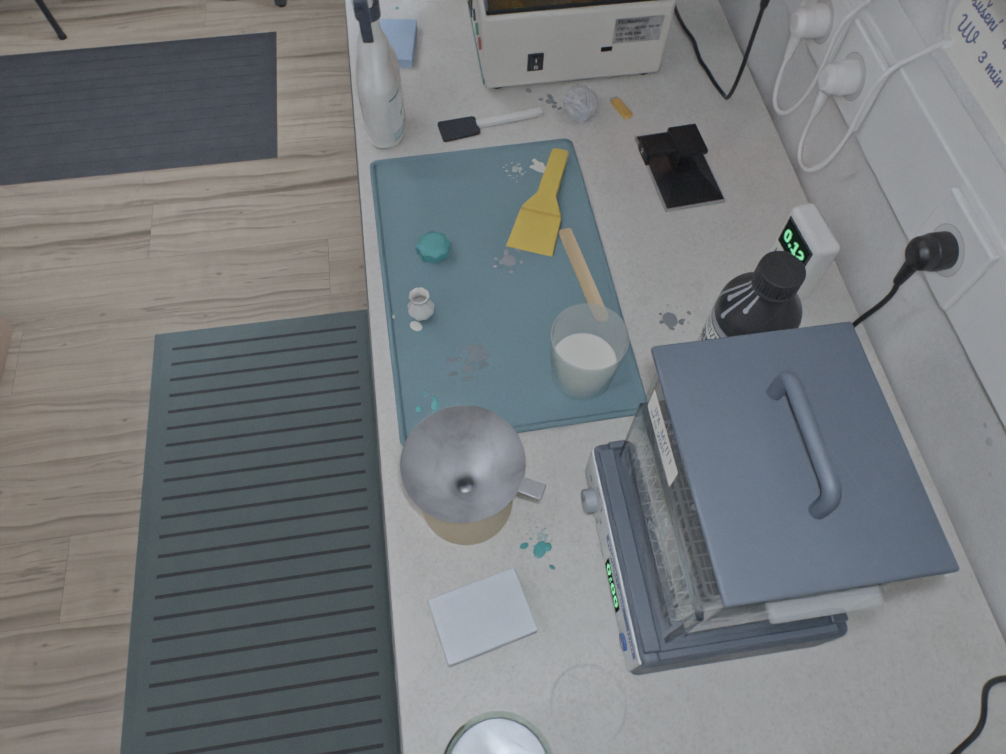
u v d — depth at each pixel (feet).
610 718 2.310
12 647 5.099
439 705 2.322
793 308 2.402
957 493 2.632
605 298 3.040
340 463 5.745
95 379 6.087
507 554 2.549
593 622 2.446
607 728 2.296
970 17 2.281
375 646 5.112
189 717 4.889
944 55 2.424
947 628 2.449
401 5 3.927
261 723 4.877
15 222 6.851
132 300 6.458
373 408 5.975
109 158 7.213
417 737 2.279
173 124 7.441
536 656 2.394
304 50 8.006
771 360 1.808
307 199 7.019
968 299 2.259
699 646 2.125
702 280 3.104
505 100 3.598
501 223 3.220
